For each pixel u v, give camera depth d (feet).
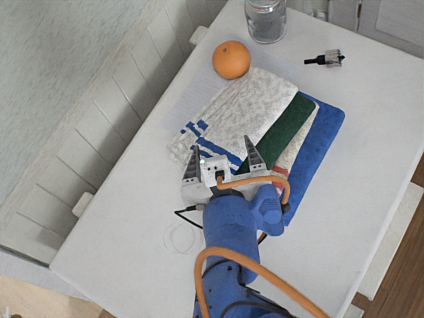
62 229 3.340
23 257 3.052
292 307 2.607
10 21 2.185
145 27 3.153
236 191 2.301
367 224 2.710
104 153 3.399
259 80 2.988
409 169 2.791
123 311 2.758
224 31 3.402
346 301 2.573
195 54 3.367
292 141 2.845
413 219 5.350
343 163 2.875
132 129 3.590
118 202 3.032
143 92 3.497
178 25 3.508
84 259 2.923
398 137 2.876
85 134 3.101
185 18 3.549
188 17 3.580
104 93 3.086
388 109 2.958
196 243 2.843
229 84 3.194
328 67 3.089
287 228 2.783
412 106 2.937
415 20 5.240
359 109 2.992
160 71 3.576
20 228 2.918
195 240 2.851
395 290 5.090
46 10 2.351
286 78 3.162
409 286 5.079
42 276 3.255
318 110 2.967
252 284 2.694
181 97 3.244
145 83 3.467
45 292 5.769
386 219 2.705
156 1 3.128
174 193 2.990
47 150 2.828
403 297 5.046
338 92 3.063
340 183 2.831
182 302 2.722
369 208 2.743
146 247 2.886
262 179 1.991
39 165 2.822
